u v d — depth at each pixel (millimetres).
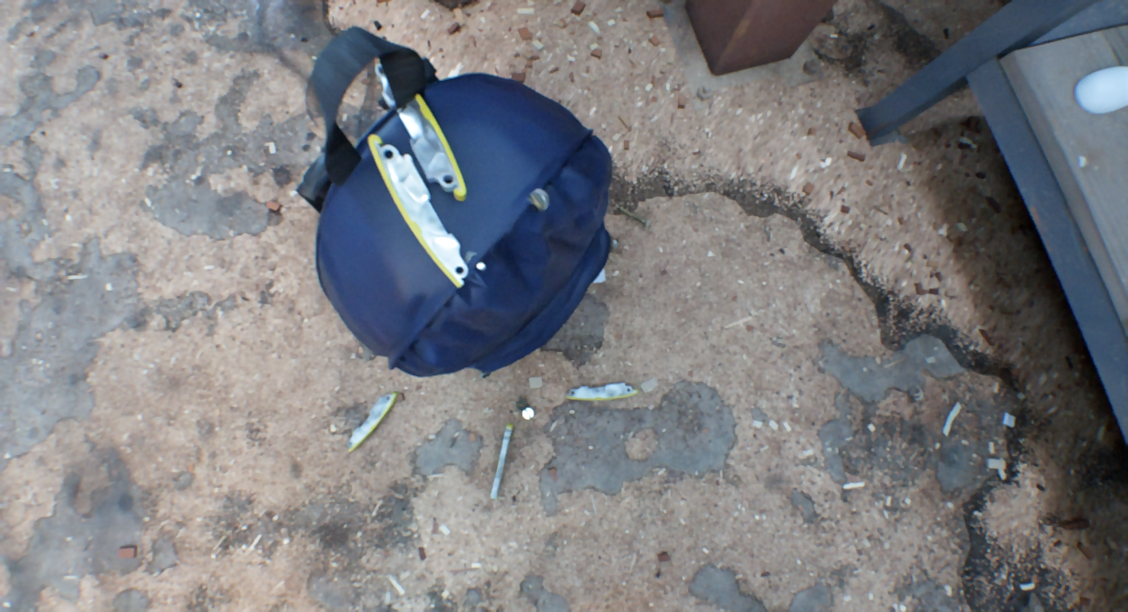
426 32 689
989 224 638
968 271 633
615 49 687
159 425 603
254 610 565
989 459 598
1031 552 578
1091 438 602
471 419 608
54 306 629
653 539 584
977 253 635
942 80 525
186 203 656
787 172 660
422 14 690
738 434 607
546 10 693
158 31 706
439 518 587
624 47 687
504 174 282
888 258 640
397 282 277
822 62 701
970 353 626
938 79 530
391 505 589
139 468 593
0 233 648
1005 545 583
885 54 700
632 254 647
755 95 673
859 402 614
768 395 615
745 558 580
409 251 271
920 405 614
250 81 690
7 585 565
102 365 616
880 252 641
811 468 599
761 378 619
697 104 674
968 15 720
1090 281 430
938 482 597
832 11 714
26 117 680
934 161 657
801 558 580
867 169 655
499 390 614
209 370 616
